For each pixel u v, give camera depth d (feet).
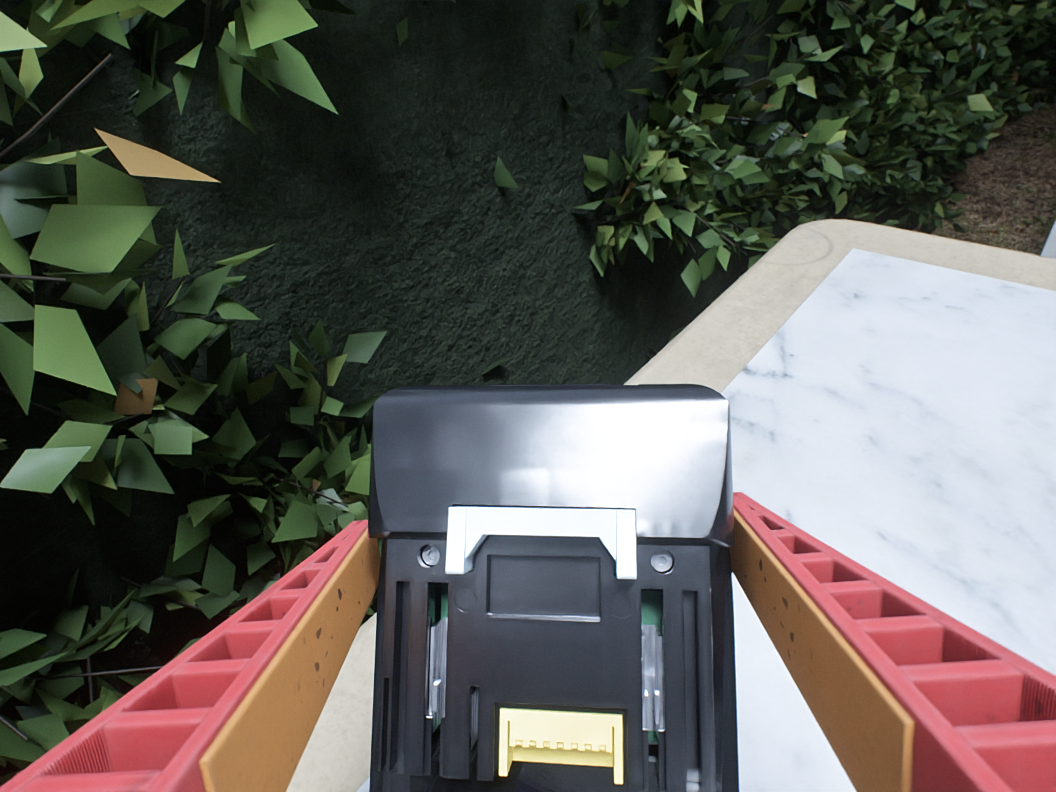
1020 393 1.117
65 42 1.087
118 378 1.198
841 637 0.279
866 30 2.986
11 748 0.979
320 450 1.758
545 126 2.068
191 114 1.274
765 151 2.804
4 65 0.841
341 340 1.749
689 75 2.466
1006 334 1.248
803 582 0.324
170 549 1.486
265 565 1.679
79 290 1.203
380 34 1.522
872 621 0.284
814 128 2.951
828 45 3.489
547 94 2.024
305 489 1.560
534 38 1.899
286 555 1.638
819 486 1.002
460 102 1.774
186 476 1.539
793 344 1.291
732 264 3.646
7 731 0.992
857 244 1.582
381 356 1.879
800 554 0.356
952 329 1.277
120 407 1.209
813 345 1.282
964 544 0.896
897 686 0.239
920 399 1.131
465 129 1.821
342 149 1.552
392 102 1.611
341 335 1.743
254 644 0.330
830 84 3.331
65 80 1.105
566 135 2.162
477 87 1.801
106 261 0.883
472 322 2.131
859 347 1.262
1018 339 1.232
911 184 5.369
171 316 1.382
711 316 1.401
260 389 1.584
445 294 1.990
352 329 1.764
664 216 2.273
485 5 1.723
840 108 3.550
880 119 3.951
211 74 1.276
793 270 1.517
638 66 2.332
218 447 1.359
